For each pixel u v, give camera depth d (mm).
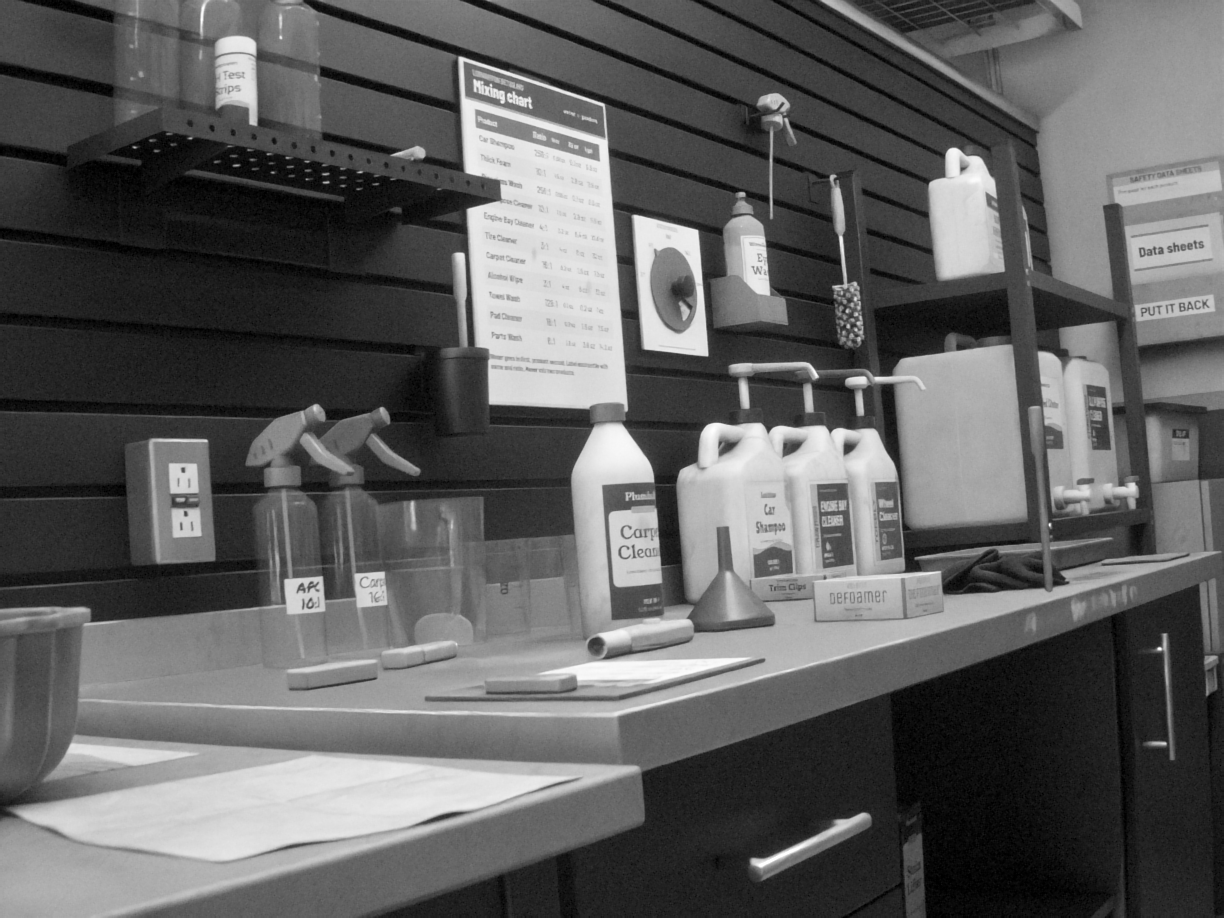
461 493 1716
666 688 941
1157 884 1909
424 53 1728
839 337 2510
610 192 2016
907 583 1393
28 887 524
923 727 2005
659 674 994
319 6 1605
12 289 1236
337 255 1577
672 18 2217
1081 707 1875
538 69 1917
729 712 929
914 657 1173
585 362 1930
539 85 1901
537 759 861
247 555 1439
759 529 2015
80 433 1285
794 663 1040
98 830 637
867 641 1173
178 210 1401
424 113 1720
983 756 1954
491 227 1793
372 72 1650
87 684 1247
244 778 786
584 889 854
